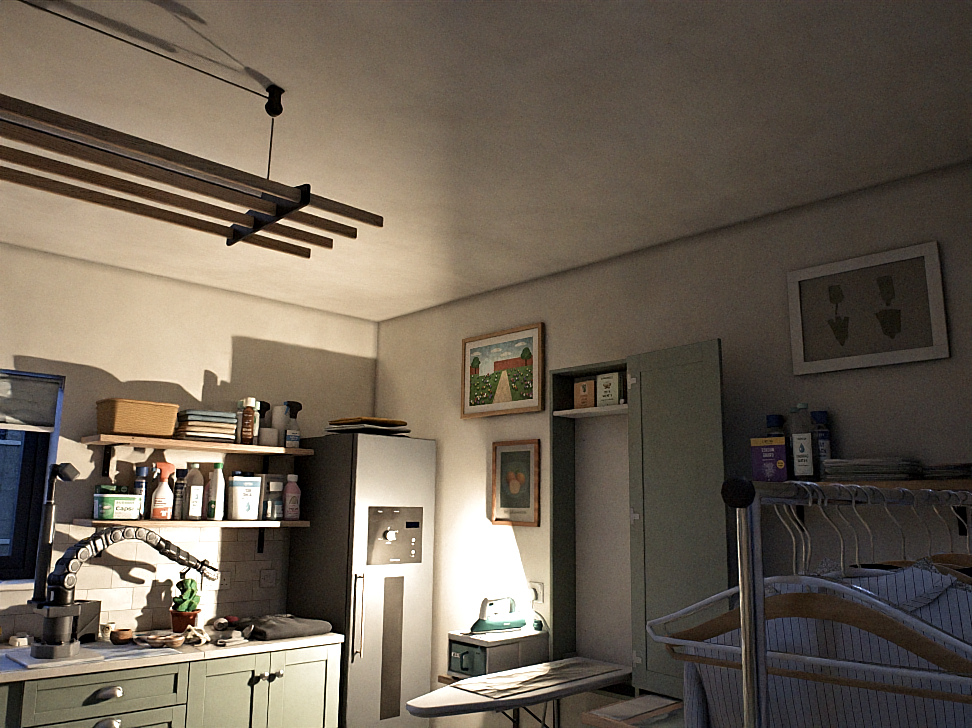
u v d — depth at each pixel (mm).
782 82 1918
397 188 2623
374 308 4263
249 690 3133
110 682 2766
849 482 2254
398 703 3596
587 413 3154
